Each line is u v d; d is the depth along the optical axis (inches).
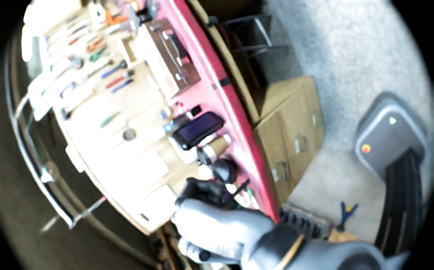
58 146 63.38
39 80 13.21
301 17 18.84
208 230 4.15
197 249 12.72
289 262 2.31
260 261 2.61
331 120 29.51
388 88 10.05
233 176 17.60
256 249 3.01
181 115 21.30
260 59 38.36
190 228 4.59
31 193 21.83
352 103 21.23
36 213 19.78
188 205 4.85
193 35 10.27
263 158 17.94
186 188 6.13
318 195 47.58
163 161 33.31
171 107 30.72
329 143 33.53
